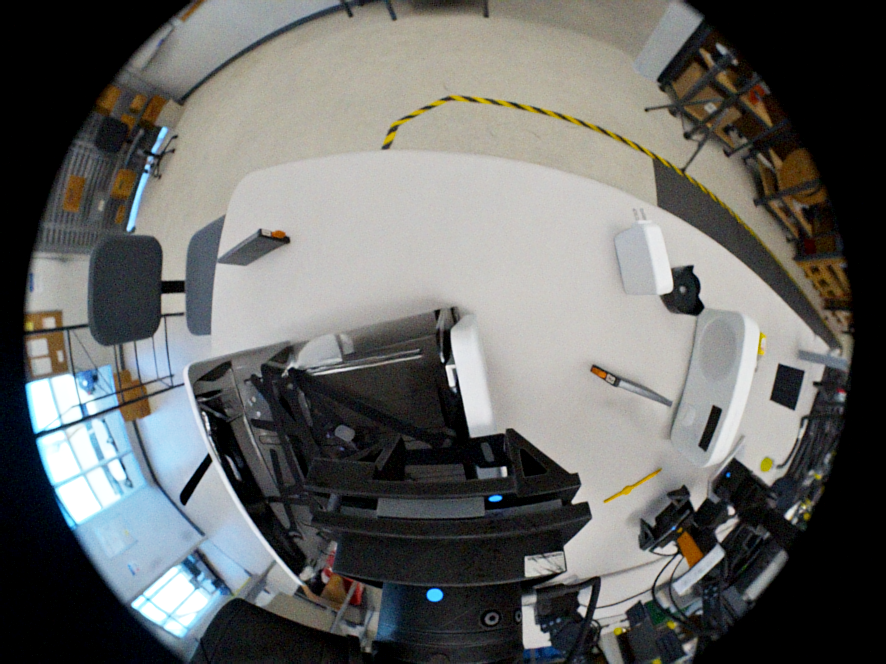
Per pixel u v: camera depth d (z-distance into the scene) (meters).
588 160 0.888
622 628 0.345
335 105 1.005
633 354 0.292
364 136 1.013
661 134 0.760
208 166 1.175
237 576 2.140
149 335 0.546
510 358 0.317
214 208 1.190
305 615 0.627
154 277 0.550
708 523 0.170
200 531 1.948
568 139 0.887
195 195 1.217
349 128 1.016
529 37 0.766
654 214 0.262
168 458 1.768
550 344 0.308
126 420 1.237
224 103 1.102
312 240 0.335
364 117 0.999
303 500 0.222
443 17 0.799
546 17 0.674
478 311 0.316
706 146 0.669
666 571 0.313
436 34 0.848
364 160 0.311
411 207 0.311
